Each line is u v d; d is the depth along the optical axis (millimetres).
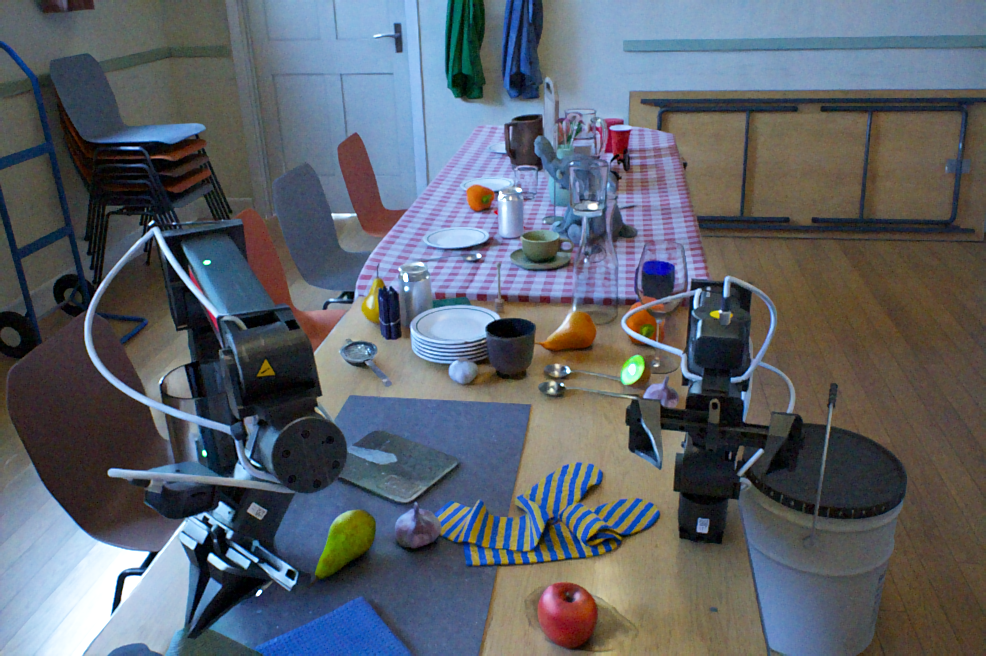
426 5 4368
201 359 970
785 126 4288
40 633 1944
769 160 4330
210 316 808
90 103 3737
